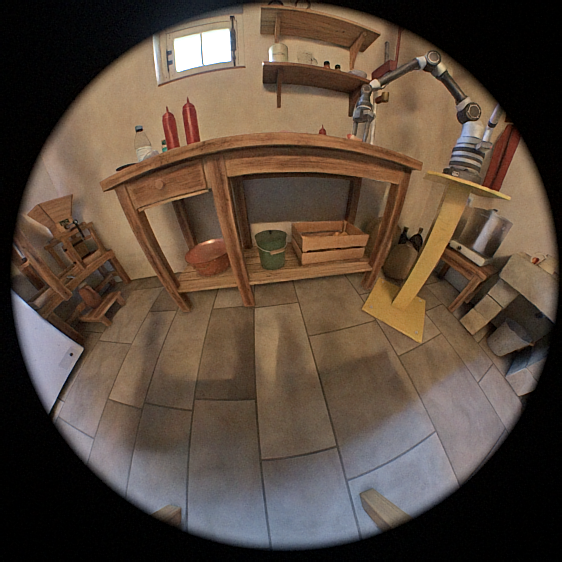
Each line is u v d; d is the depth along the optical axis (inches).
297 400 19.08
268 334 29.49
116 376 17.43
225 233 23.04
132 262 41.97
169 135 12.56
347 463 10.63
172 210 35.17
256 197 38.24
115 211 29.12
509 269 12.12
